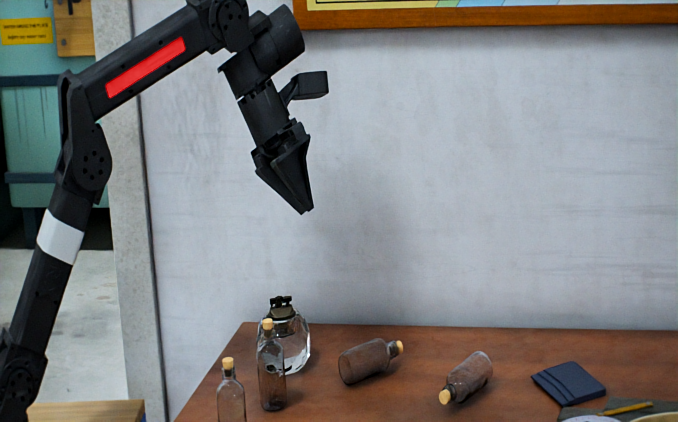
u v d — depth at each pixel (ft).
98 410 8.827
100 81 8.092
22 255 20.540
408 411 8.300
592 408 8.133
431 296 9.139
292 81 8.504
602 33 8.572
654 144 8.632
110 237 20.775
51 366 17.721
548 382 8.369
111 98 8.127
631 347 8.654
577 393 8.214
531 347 8.774
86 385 17.252
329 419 8.308
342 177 9.116
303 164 8.377
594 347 8.699
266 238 9.312
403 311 9.201
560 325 8.987
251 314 9.440
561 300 8.954
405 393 8.469
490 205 8.937
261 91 8.386
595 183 8.761
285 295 9.360
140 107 9.329
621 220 8.769
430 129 8.927
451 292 9.104
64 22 19.676
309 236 9.243
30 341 8.203
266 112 8.354
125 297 9.569
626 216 8.758
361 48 8.924
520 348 8.777
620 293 8.860
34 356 8.234
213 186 9.323
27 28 19.890
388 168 9.037
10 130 20.258
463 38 8.769
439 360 8.751
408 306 9.187
